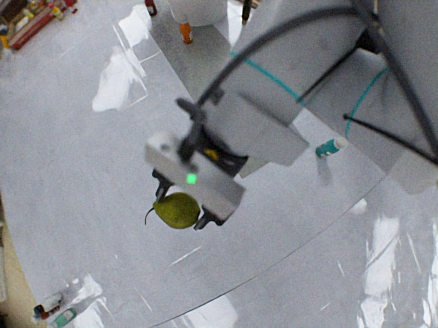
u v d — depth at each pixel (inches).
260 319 14.48
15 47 20.85
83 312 14.64
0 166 17.75
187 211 10.73
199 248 15.79
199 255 15.69
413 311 13.25
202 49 19.29
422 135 3.31
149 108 18.19
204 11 17.61
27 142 18.13
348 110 5.55
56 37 21.35
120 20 20.89
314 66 4.56
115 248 15.88
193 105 3.99
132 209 16.49
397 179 4.64
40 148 17.89
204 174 5.04
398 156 4.18
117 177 17.04
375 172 16.49
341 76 5.51
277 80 4.84
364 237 15.44
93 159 17.42
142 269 15.52
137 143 17.57
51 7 18.84
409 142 3.73
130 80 18.90
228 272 15.36
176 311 14.75
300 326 14.15
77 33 21.06
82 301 14.88
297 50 4.29
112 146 17.60
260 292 14.93
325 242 15.53
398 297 13.90
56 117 18.51
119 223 16.29
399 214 15.63
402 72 2.81
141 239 16.01
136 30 20.36
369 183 16.32
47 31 21.97
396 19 2.39
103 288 15.18
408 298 13.72
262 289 14.95
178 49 19.39
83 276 15.38
